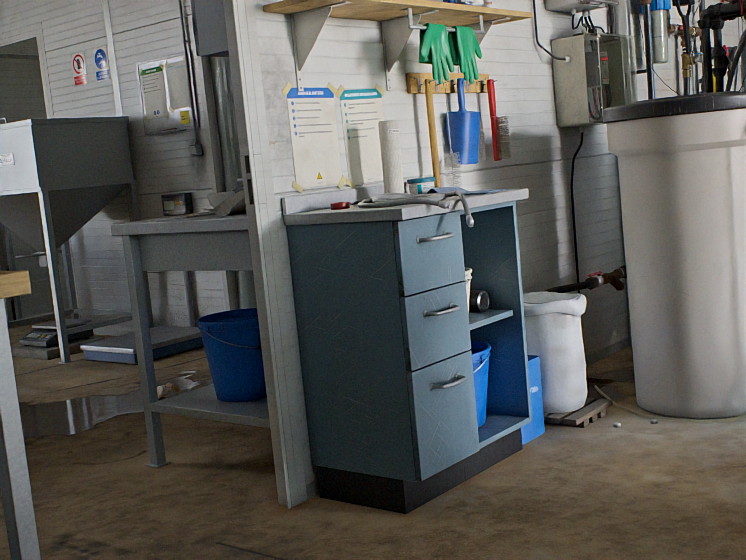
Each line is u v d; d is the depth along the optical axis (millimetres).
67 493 3229
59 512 3045
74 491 3243
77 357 5826
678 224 3297
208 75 5638
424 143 3397
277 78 2839
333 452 2887
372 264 2681
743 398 3359
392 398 2710
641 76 4587
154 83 5874
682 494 2697
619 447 3159
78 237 6632
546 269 4061
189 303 5946
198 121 5688
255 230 2806
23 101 7449
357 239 2701
